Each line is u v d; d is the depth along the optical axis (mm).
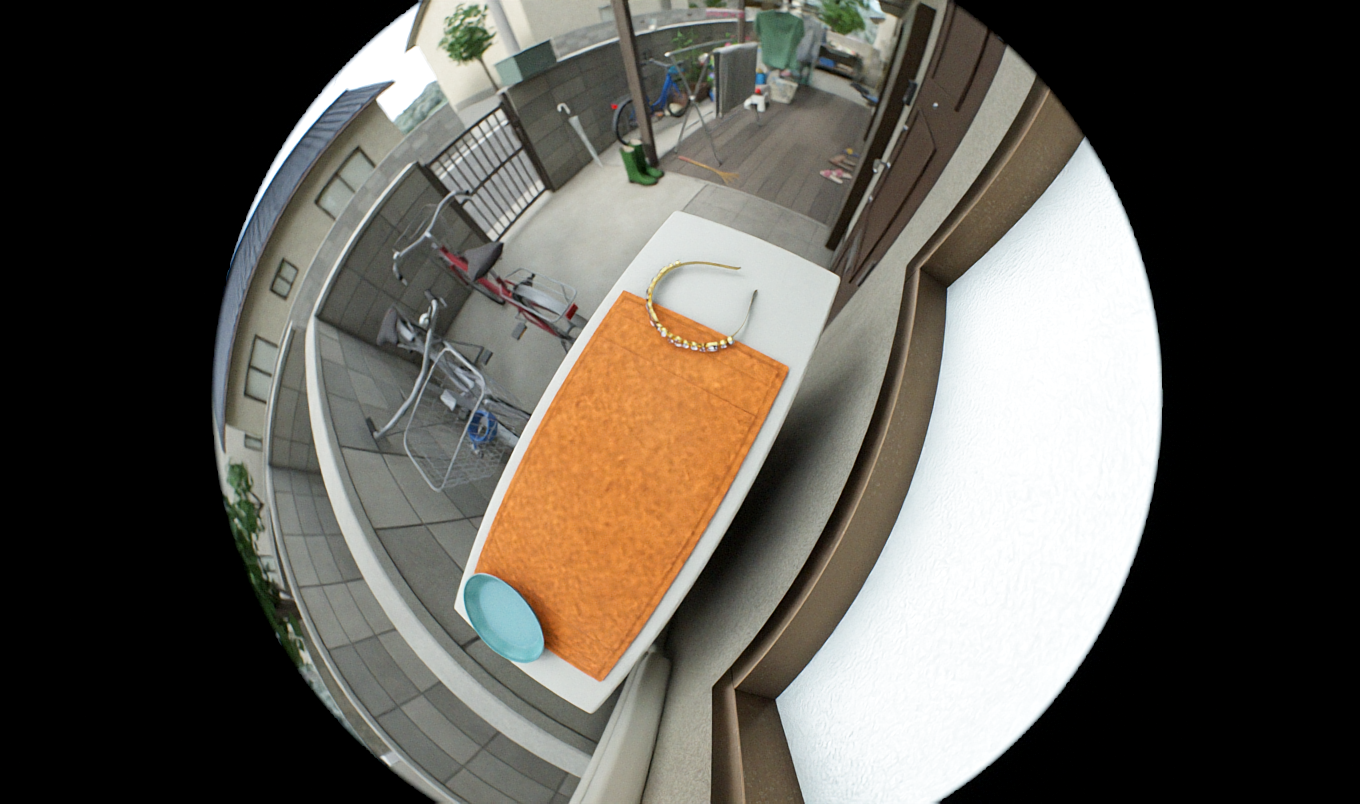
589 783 112
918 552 166
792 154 2105
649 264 382
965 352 207
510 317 1850
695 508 301
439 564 477
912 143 456
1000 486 111
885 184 738
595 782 107
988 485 124
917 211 364
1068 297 62
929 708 50
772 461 789
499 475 1245
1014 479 100
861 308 582
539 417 342
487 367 1772
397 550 391
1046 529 55
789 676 189
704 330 347
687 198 1992
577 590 285
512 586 273
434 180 1072
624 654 265
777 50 1300
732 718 148
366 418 674
